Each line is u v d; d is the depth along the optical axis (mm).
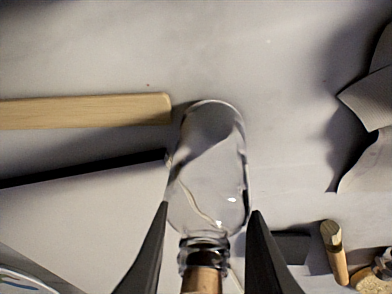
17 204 219
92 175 184
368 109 138
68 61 137
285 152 171
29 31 128
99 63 137
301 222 227
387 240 237
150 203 203
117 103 147
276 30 119
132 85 144
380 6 110
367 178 177
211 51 128
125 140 174
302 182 190
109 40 128
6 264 342
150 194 195
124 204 207
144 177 182
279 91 141
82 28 125
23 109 155
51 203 214
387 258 237
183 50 129
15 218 235
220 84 140
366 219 217
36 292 405
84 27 124
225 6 114
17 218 235
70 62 137
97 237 250
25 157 192
